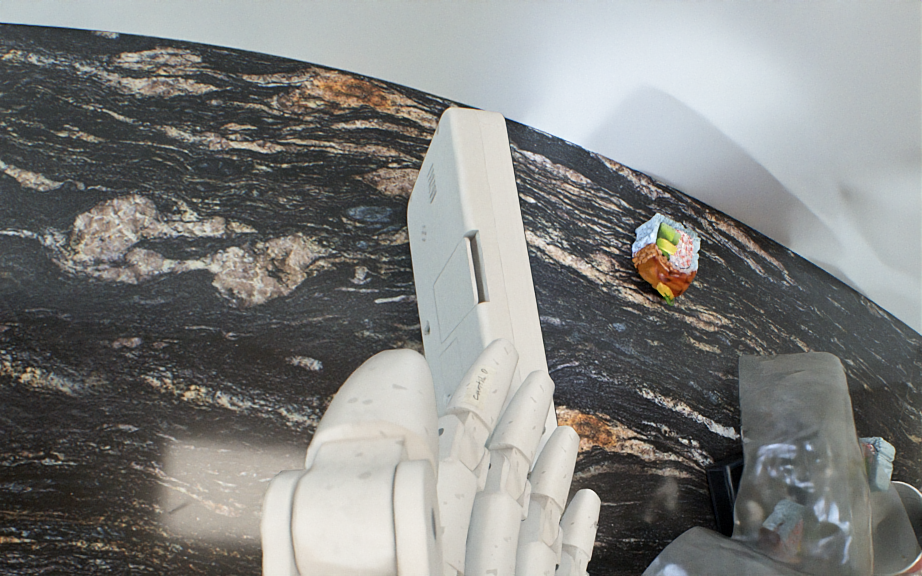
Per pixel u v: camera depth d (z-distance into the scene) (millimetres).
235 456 222
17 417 166
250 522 226
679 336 354
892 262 404
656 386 343
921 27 166
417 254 248
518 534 131
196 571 212
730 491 344
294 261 234
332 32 208
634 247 330
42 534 173
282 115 225
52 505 176
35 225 164
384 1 190
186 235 206
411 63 238
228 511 220
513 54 233
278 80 221
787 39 199
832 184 316
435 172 200
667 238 317
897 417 510
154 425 202
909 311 496
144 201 193
